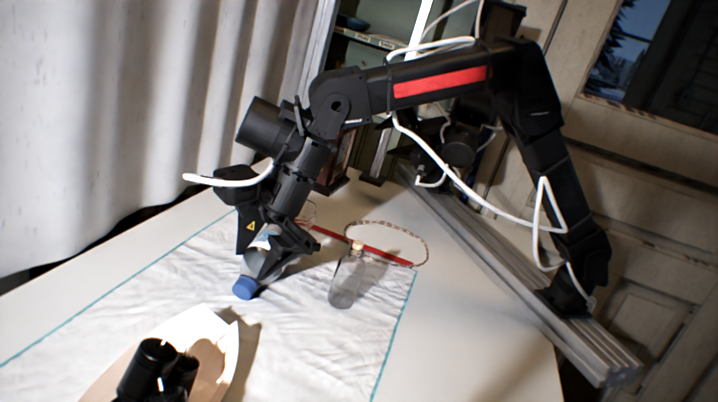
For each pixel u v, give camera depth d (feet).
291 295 2.199
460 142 2.723
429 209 3.605
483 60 1.841
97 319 1.735
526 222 2.105
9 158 1.636
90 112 1.839
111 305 1.819
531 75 1.839
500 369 2.130
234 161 3.319
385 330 2.153
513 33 3.189
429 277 2.720
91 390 1.389
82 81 1.744
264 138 1.840
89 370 1.528
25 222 1.788
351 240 2.867
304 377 1.761
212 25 2.535
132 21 1.927
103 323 1.726
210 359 1.652
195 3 2.261
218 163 3.054
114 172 2.136
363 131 4.791
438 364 2.044
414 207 3.656
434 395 1.866
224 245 2.426
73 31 1.637
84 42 1.690
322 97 1.803
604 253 2.280
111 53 1.852
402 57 4.430
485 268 2.964
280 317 2.035
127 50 1.950
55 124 1.722
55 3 1.552
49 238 1.896
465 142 2.728
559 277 2.479
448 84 1.866
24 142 1.660
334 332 2.043
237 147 3.282
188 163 2.800
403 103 1.870
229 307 2.002
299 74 3.844
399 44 4.063
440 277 2.756
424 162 2.874
